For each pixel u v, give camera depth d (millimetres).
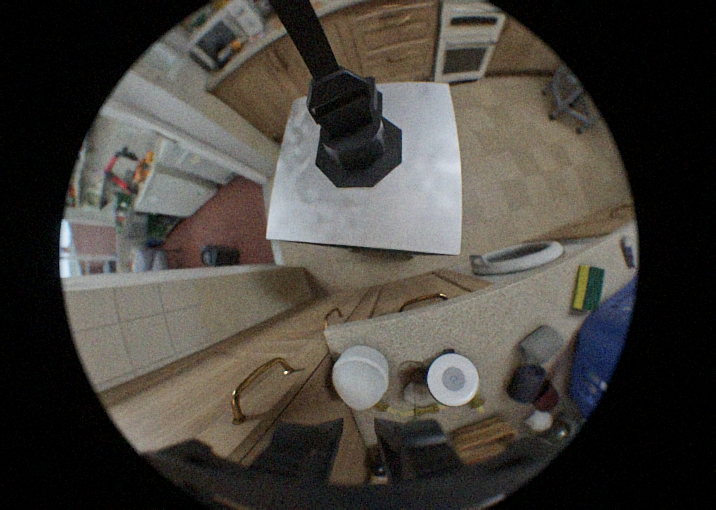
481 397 259
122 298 254
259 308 820
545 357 181
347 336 345
